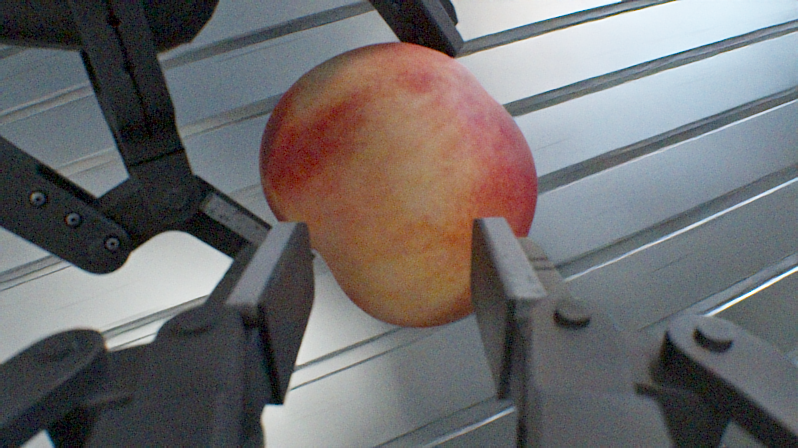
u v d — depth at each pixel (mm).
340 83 121
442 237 114
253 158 260
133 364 64
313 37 285
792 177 297
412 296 121
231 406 51
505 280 77
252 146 262
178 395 52
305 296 102
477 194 115
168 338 62
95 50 82
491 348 86
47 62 269
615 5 313
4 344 222
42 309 229
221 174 256
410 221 114
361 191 116
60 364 57
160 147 98
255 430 71
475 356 238
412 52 128
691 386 57
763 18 320
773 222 273
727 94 297
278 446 220
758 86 301
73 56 271
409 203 114
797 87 306
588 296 251
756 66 306
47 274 234
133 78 87
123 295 234
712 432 58
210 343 61
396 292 121
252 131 265
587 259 270
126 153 94
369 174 115
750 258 265
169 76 271
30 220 86
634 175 274
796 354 262
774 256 266
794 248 269
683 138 298
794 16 324
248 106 270
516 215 123
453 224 114
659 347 65
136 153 96
